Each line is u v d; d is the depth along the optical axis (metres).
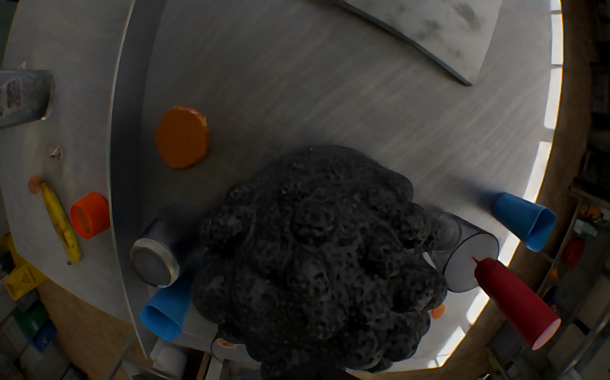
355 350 0.135
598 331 0.757
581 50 1.006
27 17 0.178
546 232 0.263
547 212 0.261
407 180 0.220
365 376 1.786
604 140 1.022
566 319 1.314
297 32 0.266
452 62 0.267
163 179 0.311
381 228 0.172
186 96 0.282
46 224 0.323
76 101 0.265
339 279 0.156
